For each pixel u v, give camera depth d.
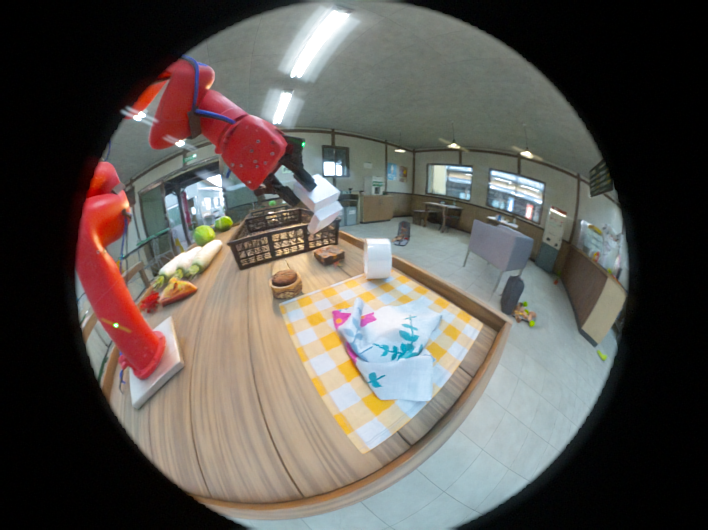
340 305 0.289
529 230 2.137
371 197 3.863
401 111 1.846
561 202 1.038
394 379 0.144
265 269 0.423
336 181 3.660
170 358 0.116
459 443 0.329
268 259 0.465
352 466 0.071
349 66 0.716
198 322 0.220
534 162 1.291
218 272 0.417
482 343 0.185
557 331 0.607
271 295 0.316
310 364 0.183
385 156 3.968
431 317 0.219
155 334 0.123
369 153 3.693
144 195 1.003
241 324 0.236
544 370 0.411
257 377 0.155
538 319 0.858
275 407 0.125
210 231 0.709
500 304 1.190
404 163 4.423
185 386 0.101
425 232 3.537
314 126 2.620
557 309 0.841
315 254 0.452
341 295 0.316
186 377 0.115
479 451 0.232
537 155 1.076
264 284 0.354
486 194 2.924
